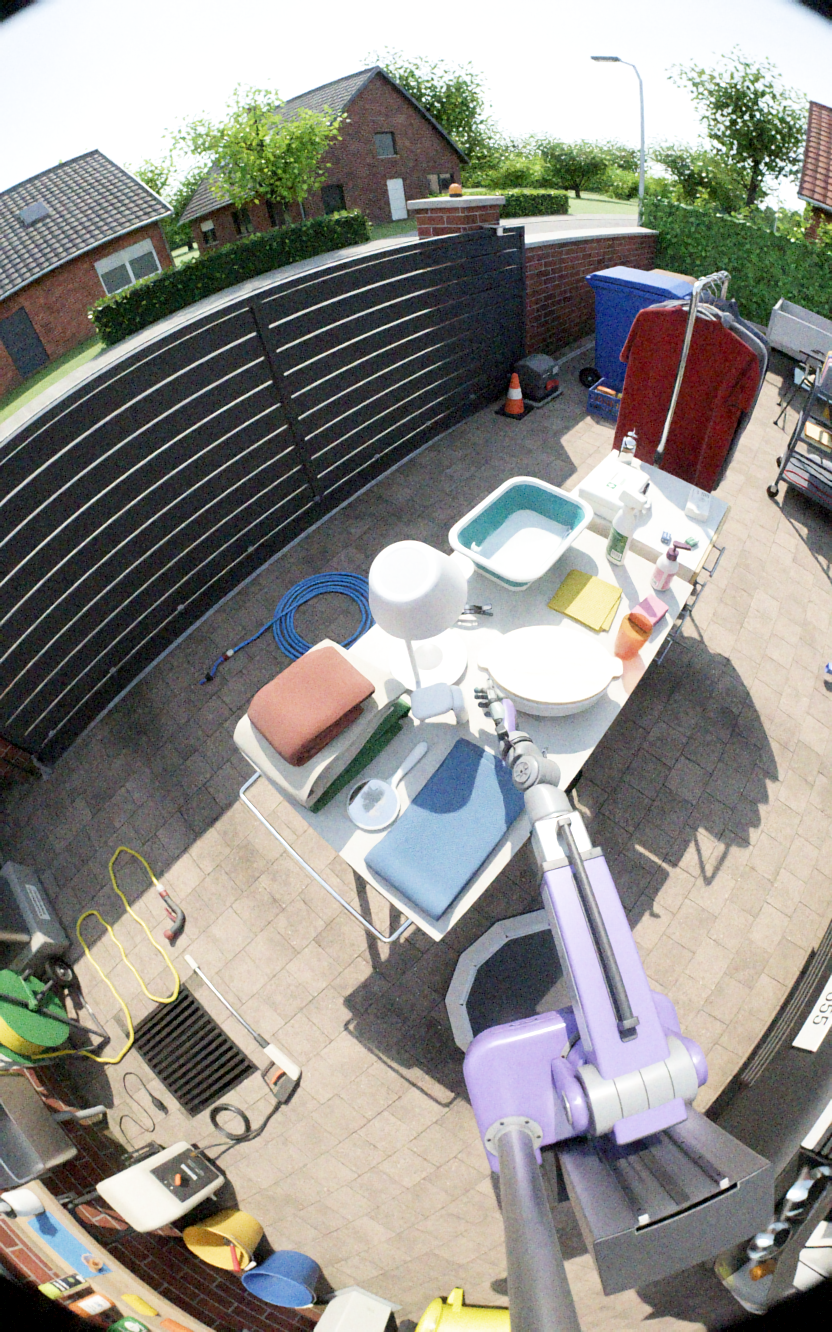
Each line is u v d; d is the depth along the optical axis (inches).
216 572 87.69
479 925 55.38
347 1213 29.18
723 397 44.75
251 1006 50.64
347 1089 43.03
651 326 44.72
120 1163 28.38
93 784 72.52
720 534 88.43
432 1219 28.17
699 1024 41.55
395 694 37.08
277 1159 35.40
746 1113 21.63
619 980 16.65
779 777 59.12
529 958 44.35
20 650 59.99
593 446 109.34
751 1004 41.00
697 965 46.73
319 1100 42.00
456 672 41.83
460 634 44.81
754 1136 17.55
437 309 88.37
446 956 53.45
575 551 49.12
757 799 58.10
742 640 73.65
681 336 42.72
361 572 92.52
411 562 31.46
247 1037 47.80
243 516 85.36
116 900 60.14
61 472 52.36
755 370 38.68
